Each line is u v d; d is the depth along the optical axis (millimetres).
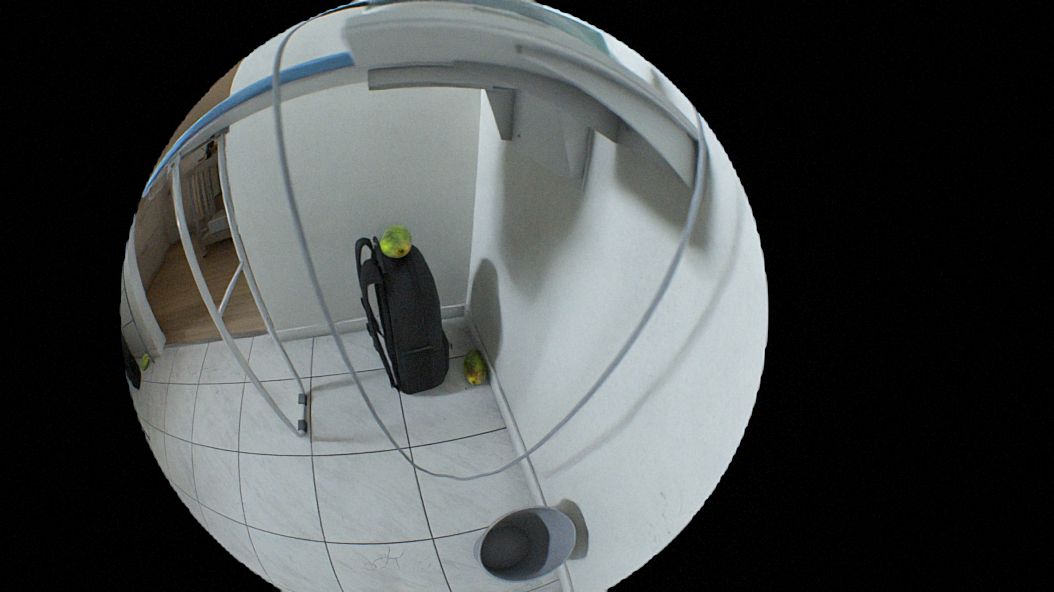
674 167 154
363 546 538
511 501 661
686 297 227
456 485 705
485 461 761
